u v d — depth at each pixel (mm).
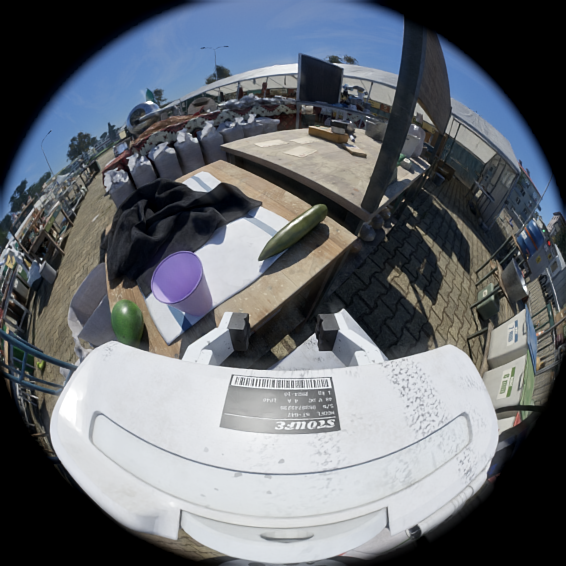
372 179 253
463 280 1189
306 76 1331
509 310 940
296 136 581
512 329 349
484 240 1695
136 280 257
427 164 679
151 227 302
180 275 218
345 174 388
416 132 539
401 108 119
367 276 1176
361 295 1100
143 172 1185
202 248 299
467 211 2155
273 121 1697
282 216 344
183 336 220
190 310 198
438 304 1056
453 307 1036
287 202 370
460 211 2039
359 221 358
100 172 3956
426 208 1791
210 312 241
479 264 1337
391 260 1260
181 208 313
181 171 1533
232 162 585
